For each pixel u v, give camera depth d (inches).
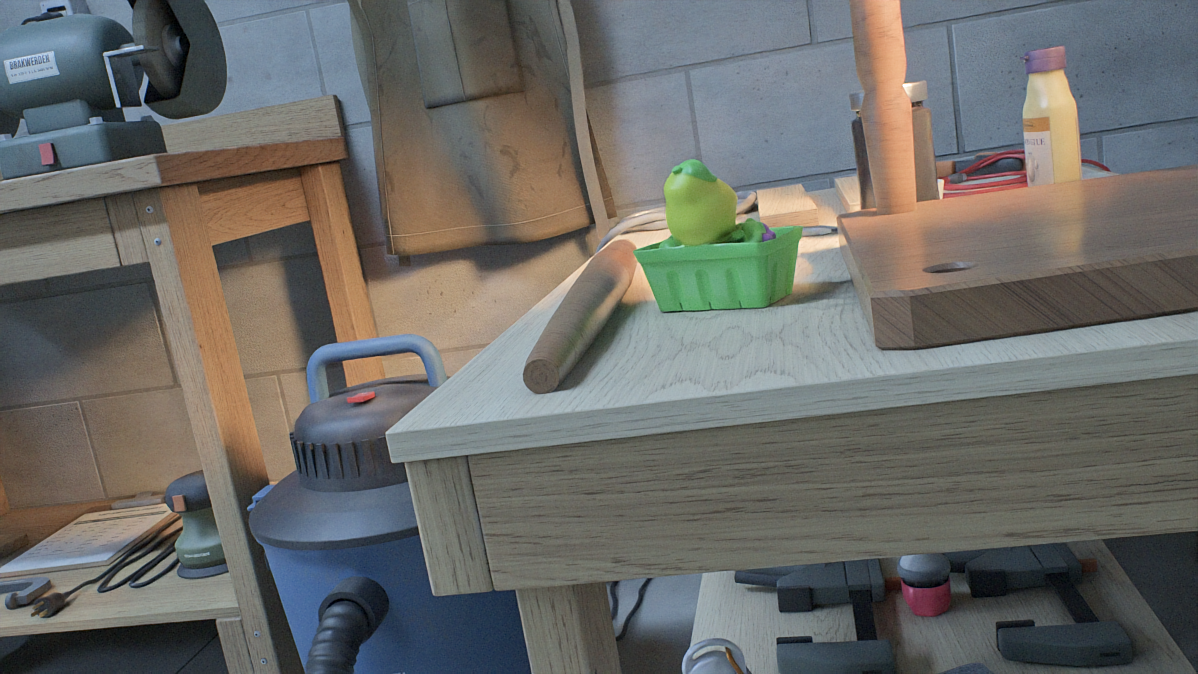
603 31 67.77
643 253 31.66
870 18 34.46
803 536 23.32
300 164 64.70
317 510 45.19
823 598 44.02
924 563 41.42
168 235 51.87
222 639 56.76
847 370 22.49
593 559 24.21
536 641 26.60
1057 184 36.53
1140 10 62.82
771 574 47.00
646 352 27.42
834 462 22.83
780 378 22.74
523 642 48.07
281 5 70.57
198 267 53.87
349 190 72.78
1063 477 22.16
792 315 28.97
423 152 69.19
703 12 66.59
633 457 23.50
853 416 22.54
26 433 81.09
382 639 45.14
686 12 66.74
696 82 67.63
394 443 23.79
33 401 80.34
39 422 80.70
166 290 52.56
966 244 27.48
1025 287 22.64
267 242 74.58
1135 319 22.71
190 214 53.76
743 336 27.39
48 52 56.07
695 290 31.41
